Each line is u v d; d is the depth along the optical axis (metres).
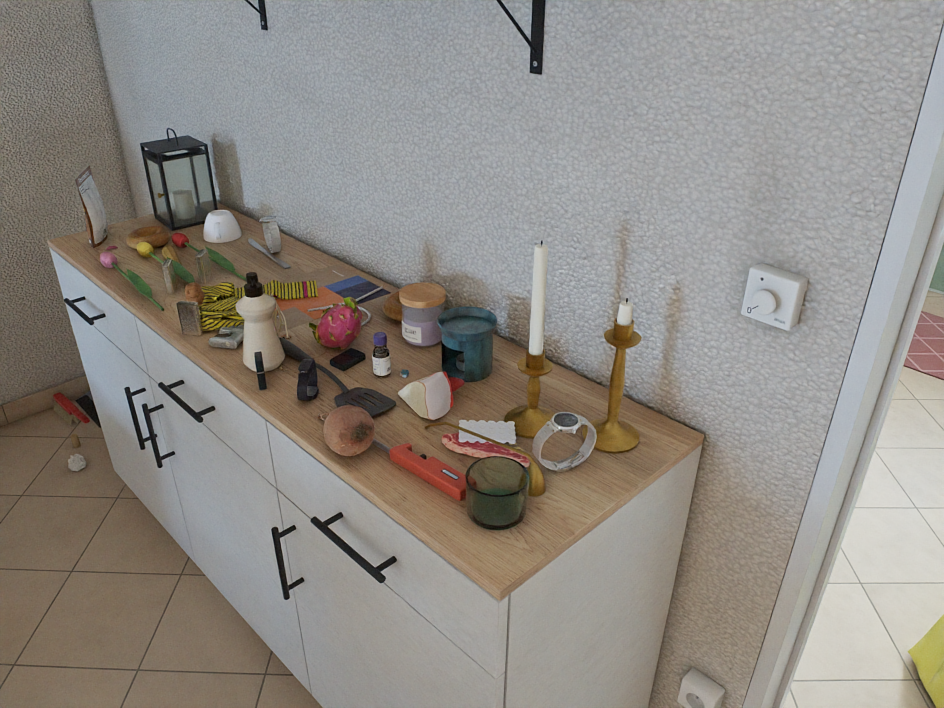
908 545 2.130
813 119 0.896
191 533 1.843
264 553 1.483
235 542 1.599
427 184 1.461
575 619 1.082
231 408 1.330
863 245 0.906
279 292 1.587
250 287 1.263
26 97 2.313
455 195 1.413
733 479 1.175
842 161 0.889
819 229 0.939
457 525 0.992
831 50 0.854
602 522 1.024
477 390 1.278
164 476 1.839
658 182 1.086
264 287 1.616
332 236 1.778
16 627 1.861
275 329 1.315
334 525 1.181
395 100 1.442
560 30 1.114
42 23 2.268
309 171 1.752
